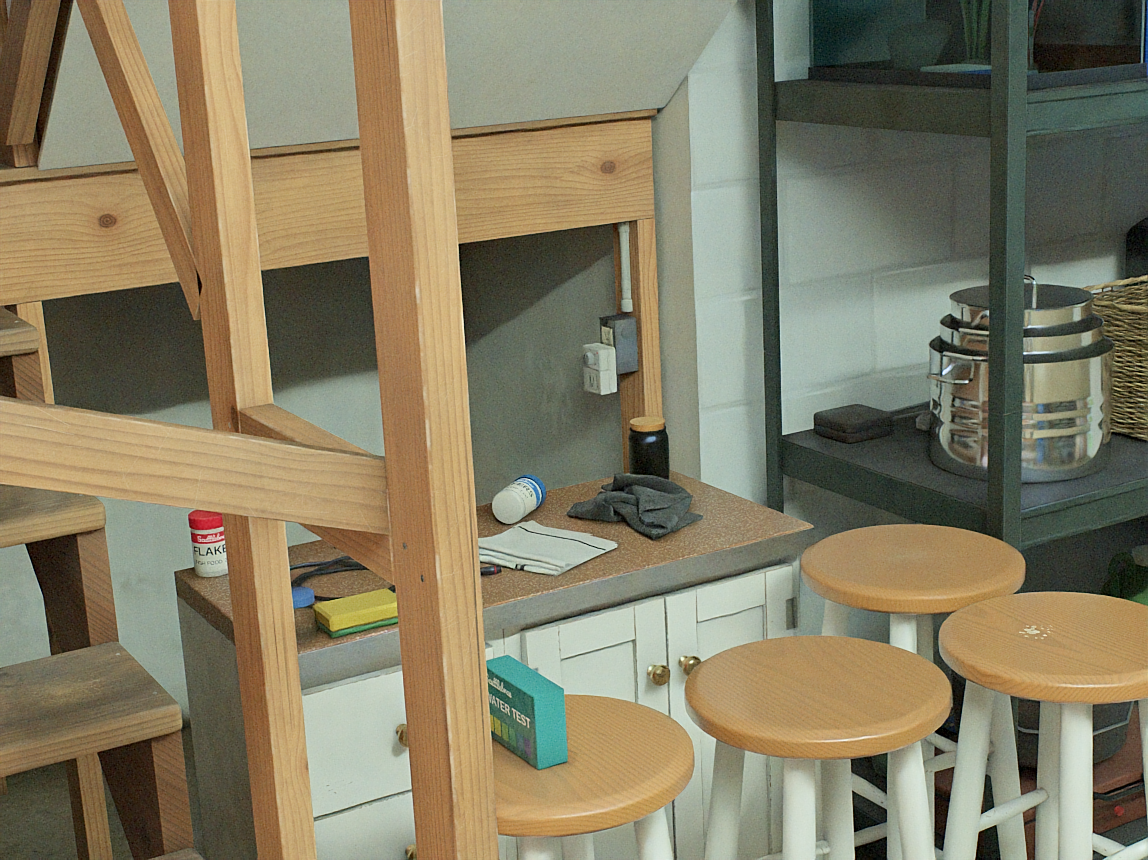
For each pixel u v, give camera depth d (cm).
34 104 245.3
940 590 249.1
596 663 267.1
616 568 264.5
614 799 192.4
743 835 288.8
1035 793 249.2
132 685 219.3
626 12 281.8
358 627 244.0
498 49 277.9
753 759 286.7
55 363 366.7
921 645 277.6
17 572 371.2
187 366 381.3
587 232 347.2
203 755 276.8
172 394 380.8
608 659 268.1
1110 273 370.0
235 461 143.7
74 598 237.5
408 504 147.0
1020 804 246.7
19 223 264.6
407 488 146.6
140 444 139.5
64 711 212.5
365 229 293.1
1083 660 222.6
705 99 310.6
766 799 289.9
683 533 278.9
